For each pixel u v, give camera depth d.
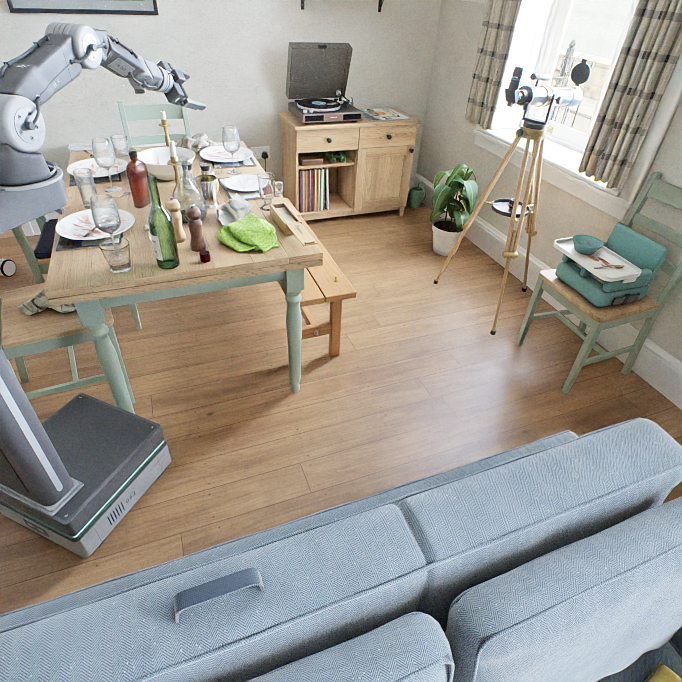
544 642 0.684
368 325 2.620
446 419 2.098
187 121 2.747
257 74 3.171
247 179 2.172
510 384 2.300
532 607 0.680
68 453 1.562
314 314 2.675
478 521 0.767
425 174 3.962
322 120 3.091
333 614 0.669
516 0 2.546
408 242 3.446
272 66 3.175
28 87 0.907
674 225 2.106
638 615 0.819
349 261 3.178
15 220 0.952
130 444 1.604
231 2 2.875
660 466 0.879
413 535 0.751
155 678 0.589
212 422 2.014
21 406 1.191
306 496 1.757
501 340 2.575
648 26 1.919
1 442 1.206
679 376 2.200
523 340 2.586
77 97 2.878
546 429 2.081
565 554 0.752
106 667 0.583
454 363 2.402
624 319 2.065
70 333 1.741
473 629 0.662
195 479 1.789
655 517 0.807
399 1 3.219
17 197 0.942
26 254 2.086
